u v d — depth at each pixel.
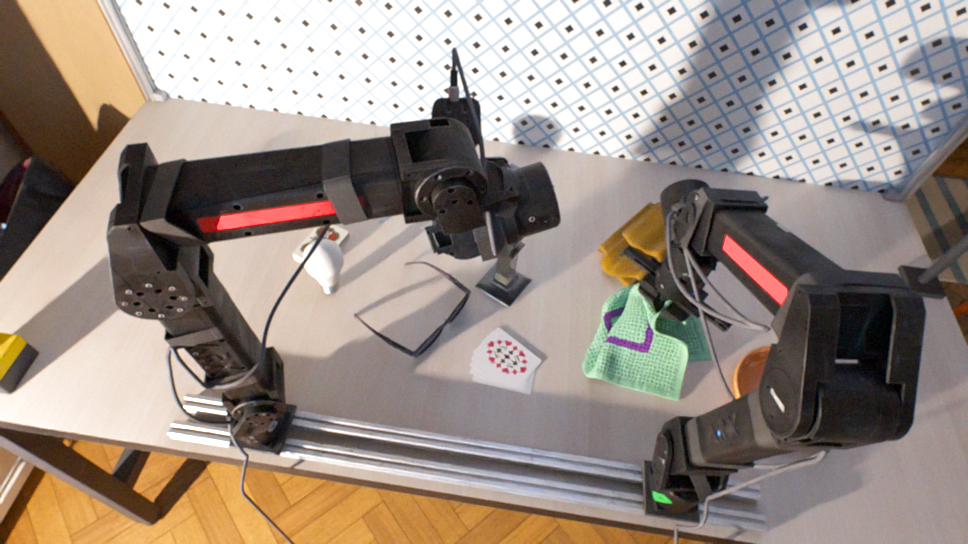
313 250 0.579
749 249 0.517
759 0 0.885
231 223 0.432
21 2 1.249
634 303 0.897
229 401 0.642
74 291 0.912
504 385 0.851
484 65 1.044
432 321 0.912
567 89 1.060
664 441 0.664
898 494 0.784
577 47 0.990
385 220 1.035
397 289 0.946
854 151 1.078
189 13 1.046
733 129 1.077
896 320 0.403
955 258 0.936
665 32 0.947
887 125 1.025
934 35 0.890
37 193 1.241
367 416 0.812
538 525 1.436
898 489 0.788
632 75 1.018
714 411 0.575
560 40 0.985
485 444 0.776
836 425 0.408
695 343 0.908
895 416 0.408
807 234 1.068
